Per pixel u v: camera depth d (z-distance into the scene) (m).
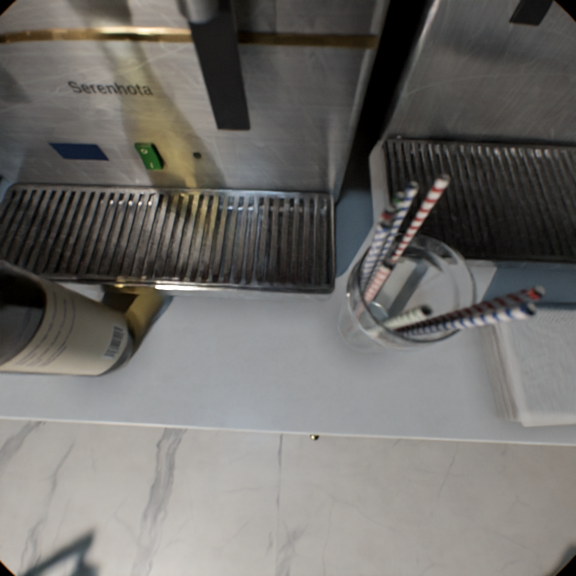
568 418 0.271
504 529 1.001
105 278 0.302
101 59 0.209
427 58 0.305
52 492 1.038
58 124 0.265
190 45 0.197
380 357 0.324
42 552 0.977
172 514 1.017
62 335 0.218
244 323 0.337
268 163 0.302
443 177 0.158
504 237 0.348
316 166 0.303
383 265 0.146
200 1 0.124
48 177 0.338
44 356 0.212
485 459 1.074
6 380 0.315
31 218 0.328
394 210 0.157
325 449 1.086
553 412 0.273
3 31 0.189
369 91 0.466
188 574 0.960
